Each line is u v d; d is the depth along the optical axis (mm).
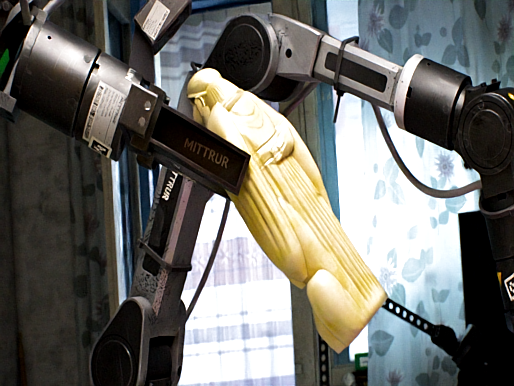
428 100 1221
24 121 5614
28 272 5586
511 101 1197
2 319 5450
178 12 1002
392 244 5035
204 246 5786
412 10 5059
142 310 1333
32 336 5572
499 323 4682
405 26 5098
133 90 943
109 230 4932
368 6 5105
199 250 5759
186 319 1472
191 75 1335
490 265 4709
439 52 5015
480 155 1198
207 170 969
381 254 5069
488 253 4714
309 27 1279
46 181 5578
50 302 5555
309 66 1277
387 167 5043
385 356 5055
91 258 5321
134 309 1337
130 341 1339
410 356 5033
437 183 4970
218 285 5695
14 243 5608
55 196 5565
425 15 4999
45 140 5585
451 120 1220
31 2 1003
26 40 990
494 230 1208
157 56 6384
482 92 1203
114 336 1347
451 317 4946
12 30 1001
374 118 5091
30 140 5603
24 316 5585
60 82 988
